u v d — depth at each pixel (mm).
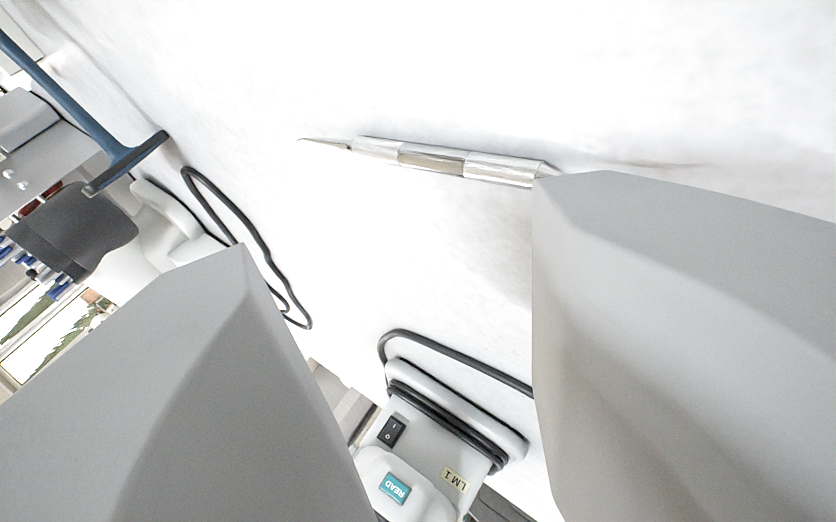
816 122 85
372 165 195
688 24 85
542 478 502
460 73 127
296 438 55
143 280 502
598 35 97
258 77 195
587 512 72
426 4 116
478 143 145
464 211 180
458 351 326
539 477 508
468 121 140
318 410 68
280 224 344
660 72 95
